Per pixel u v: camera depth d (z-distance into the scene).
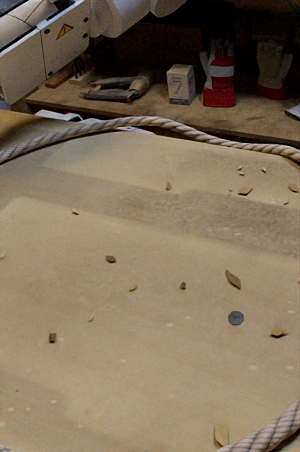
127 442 0.193
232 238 0.288
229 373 0.216
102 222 0.303
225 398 0.207
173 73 1.768
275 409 0.202
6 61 0.344
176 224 0.300
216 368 0.218
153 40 2.048
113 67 2.126
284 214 0.304
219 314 0.243
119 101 1.853
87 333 0.236
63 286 0.262
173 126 0.396
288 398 0.206
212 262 0.272
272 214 0.304
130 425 0.199
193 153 0.365
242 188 0.325
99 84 1.931
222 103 1.772
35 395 0.211
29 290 0.260
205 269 0.268
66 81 2.022
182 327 0.237
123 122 0.395
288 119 1.690
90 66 2.145
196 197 0.321
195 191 0.326
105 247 0.285
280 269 0.266
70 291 0.259
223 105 1.775
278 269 0.266
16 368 0.222
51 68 0.409
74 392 0.212
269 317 0.240
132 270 0.269
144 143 0.379
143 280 0.263
